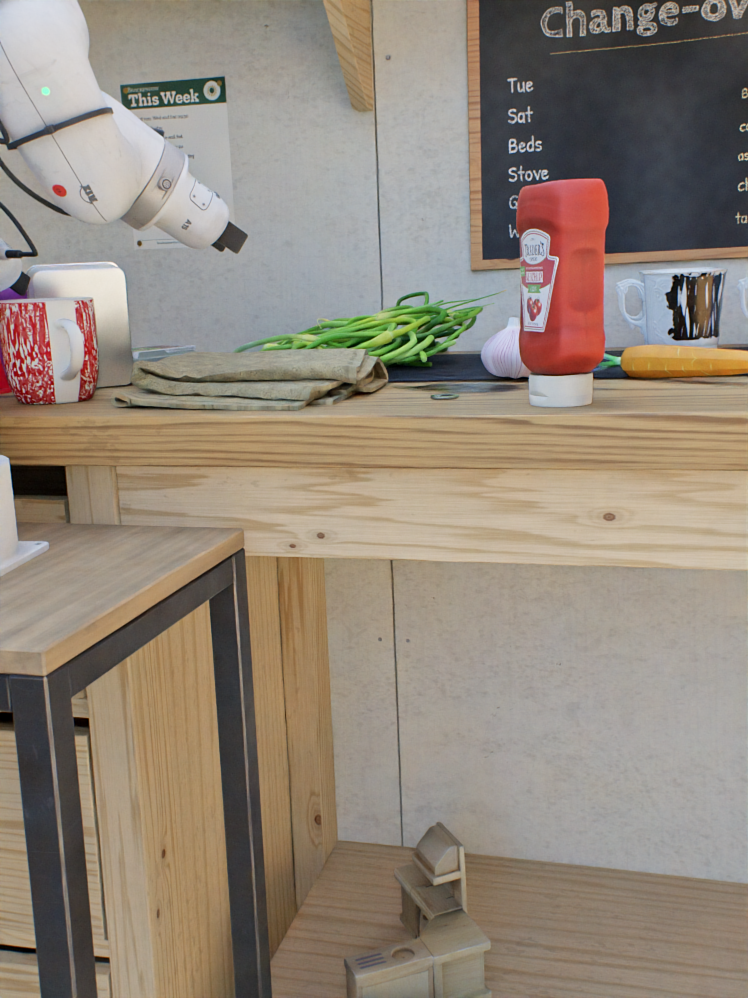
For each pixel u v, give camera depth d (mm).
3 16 793
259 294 1490
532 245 839
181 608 792
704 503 832
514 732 1524
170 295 1524
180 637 1195
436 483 883
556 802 1529
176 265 1513
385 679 1558
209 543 850
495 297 1410
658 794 1489
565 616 1472
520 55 1336
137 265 1527
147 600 740
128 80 1477
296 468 911
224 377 959
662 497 839
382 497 897
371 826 1611
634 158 1326
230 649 896
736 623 1416
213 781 1289
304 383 942
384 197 1421
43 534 904
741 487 823
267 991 969
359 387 978
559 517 863
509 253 1386
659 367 980
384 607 1536
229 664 899
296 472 912
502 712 1522
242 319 1504
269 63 1425
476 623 1506
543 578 1469
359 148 1417
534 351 846
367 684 1567
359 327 1223
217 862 1305
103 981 1064
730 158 1300
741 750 1447
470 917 1424
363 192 1427
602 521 855
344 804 1615
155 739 1039
